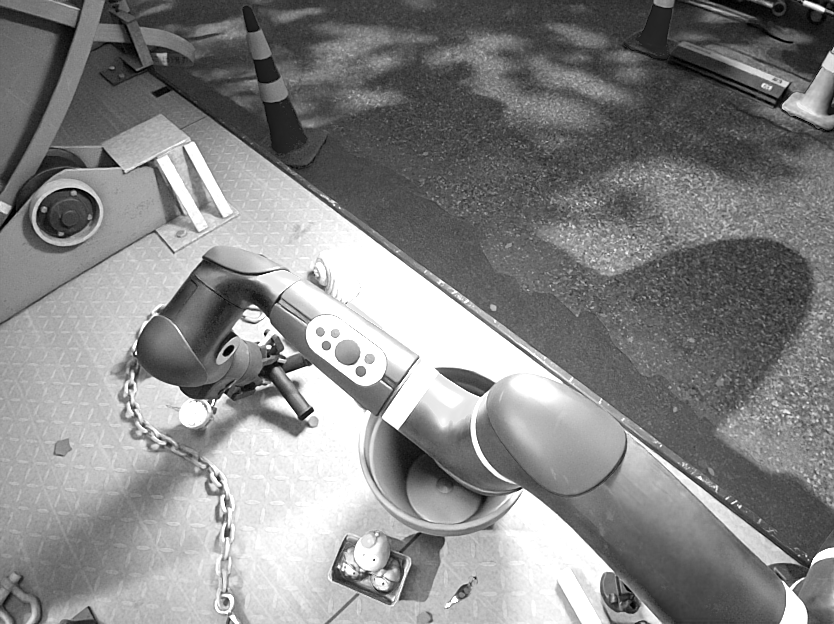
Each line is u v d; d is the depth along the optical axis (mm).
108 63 2017
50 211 1033
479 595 747
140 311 1131
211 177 1257
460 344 1043
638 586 395
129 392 973
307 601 748
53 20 895
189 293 610
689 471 840
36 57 951
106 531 817
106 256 1228
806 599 434
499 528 810
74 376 1023
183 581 767
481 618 726
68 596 746
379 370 580
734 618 362
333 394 979
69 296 1169
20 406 978
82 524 824
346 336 590
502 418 444
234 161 1489
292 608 742
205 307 608
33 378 1021
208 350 627
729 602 366
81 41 947
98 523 826
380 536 712
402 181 2951
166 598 750
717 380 2036
